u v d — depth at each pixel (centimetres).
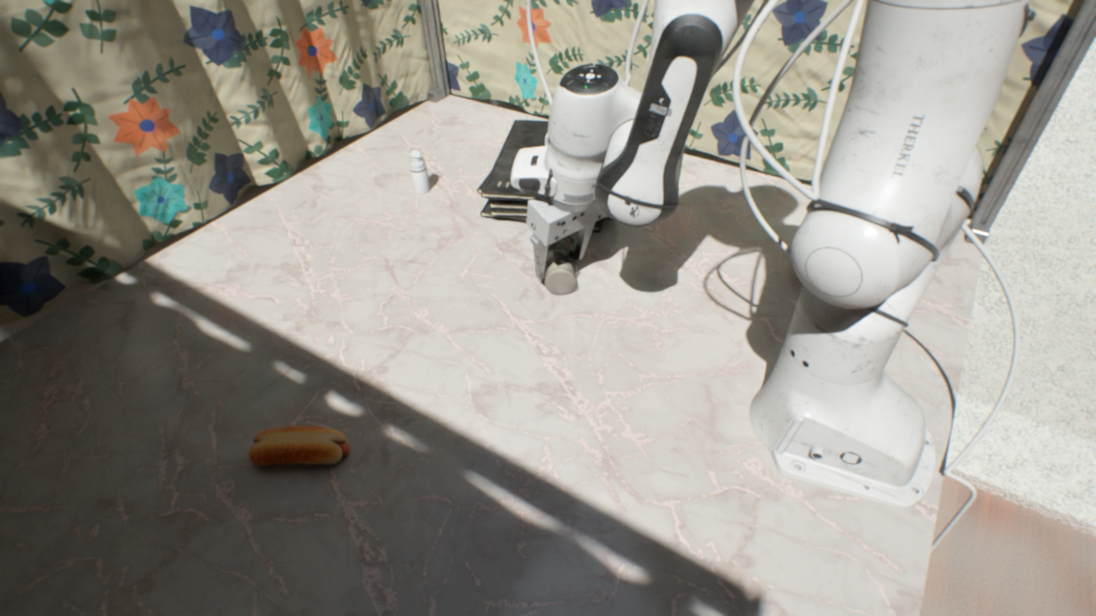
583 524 71.0
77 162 99.2
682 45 58.3
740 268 105.3
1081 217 152.4
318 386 88.0
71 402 87.2
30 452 80.9
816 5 105.6
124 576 68.0
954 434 159.0
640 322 96.0
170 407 85.9
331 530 71.3
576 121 73.7
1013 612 134.9
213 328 97.9
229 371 90.8
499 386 87.0
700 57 58.7
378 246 113.2
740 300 99.1
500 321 97.1
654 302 99.4
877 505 71.6
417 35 151.4
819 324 64.7
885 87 48.2
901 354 89.3
